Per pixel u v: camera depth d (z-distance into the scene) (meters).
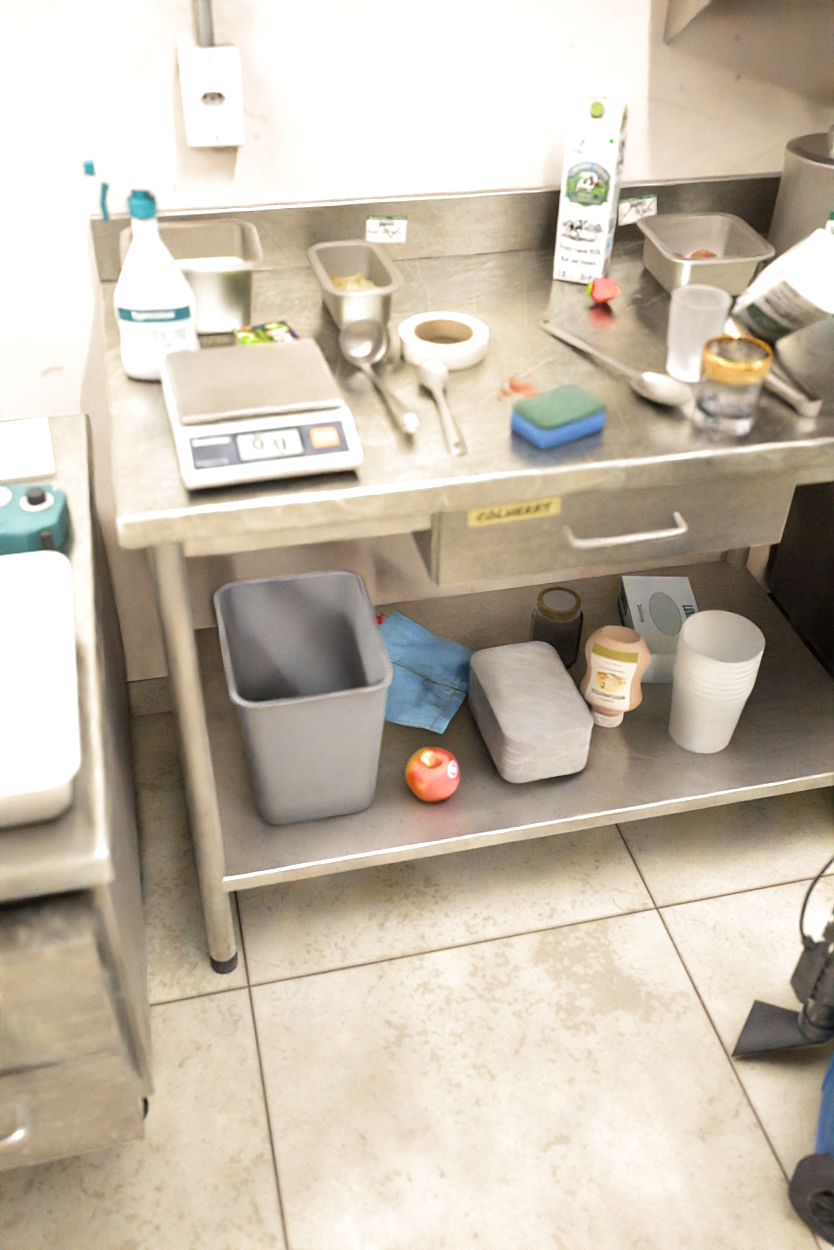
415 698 1.915
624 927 1.848
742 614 2.118
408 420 1.311
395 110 1.613
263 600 1.736
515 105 1.648
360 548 2.074
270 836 1.693
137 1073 1.322
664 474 1.321
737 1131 1.594
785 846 1.984
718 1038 1.704
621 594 2.091
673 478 1.328
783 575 2.246
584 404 1.330
